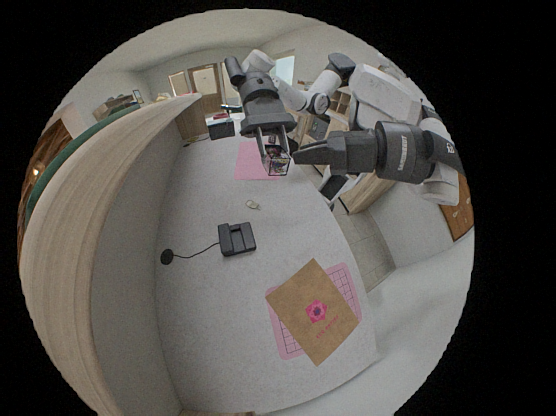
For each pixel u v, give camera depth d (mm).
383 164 82
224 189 465
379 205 983
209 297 304
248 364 223
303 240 358
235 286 315
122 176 51
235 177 489
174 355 229
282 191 445
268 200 428
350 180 384
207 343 250
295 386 178
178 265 346
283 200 426
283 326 261
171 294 308
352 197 1069
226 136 689
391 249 894
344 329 231
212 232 386
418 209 472
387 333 235
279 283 311
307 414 101
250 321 274
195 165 566
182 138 767
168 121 111
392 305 379
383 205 924
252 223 392
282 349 234
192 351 239
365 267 963
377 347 211
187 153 647
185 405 144
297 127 1951
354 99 163
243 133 201
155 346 219
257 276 323
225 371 214
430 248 362
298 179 474
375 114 140
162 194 473
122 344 131
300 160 160
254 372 211
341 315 251
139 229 308
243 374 209
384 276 861
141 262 291
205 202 442
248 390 184
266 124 175
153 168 403
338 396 118
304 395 157
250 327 267
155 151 410
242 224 358
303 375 192
